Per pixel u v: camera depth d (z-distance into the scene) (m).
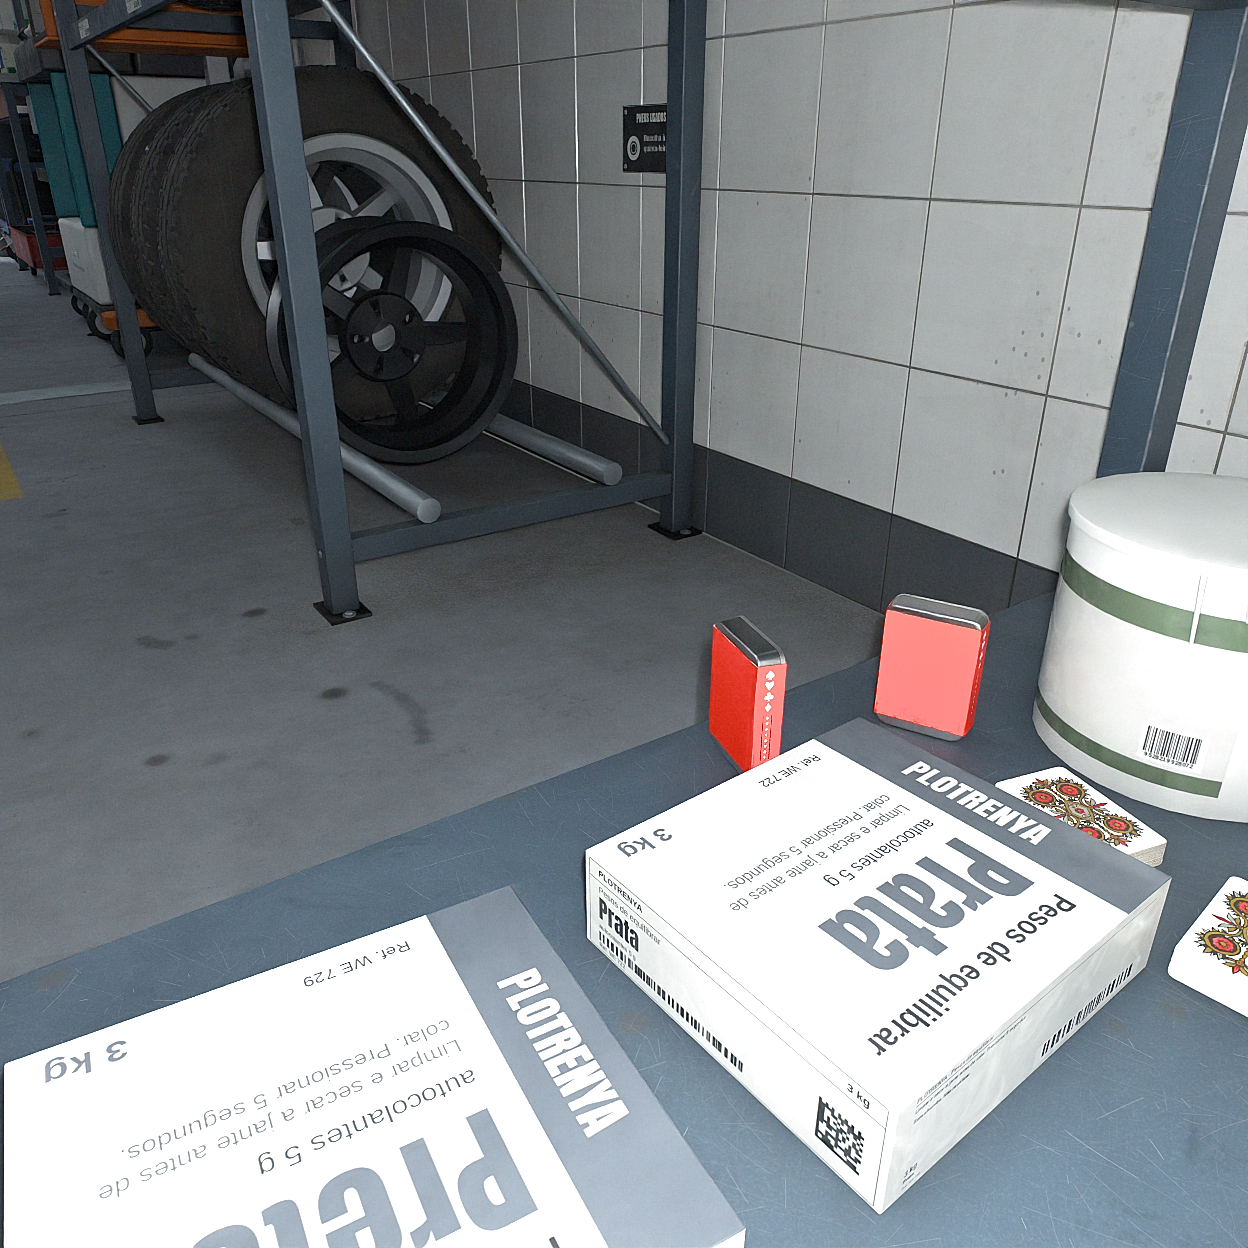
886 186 1.248
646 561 1.614
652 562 1.610
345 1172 0.356
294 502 1.884
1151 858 0.596
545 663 1.293
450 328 1.920
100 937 0.842
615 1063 0.399
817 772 0.585
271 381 1.861
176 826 0.981
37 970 0.524
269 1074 0.394
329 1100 0.383
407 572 1.571
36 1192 0.349
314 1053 0.403
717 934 0.464
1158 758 0.643
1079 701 0.680
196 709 1.186
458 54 2.042
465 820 0.642
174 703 1.199
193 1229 0.337
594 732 1.139
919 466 1.309
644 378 1.773
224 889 0.897
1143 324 0.894
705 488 1.701
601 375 1.885
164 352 3.284
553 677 1.258
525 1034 0.412
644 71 1.576
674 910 0.479
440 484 1.986
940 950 0.455
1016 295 1.136
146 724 1.155
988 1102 0.440
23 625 1.396
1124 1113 0.447
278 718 1.167
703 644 1.343
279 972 0.443
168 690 1.228
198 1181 0.353
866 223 1.287
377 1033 0.412
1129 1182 0.417
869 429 1.366
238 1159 0.361
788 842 0.526
